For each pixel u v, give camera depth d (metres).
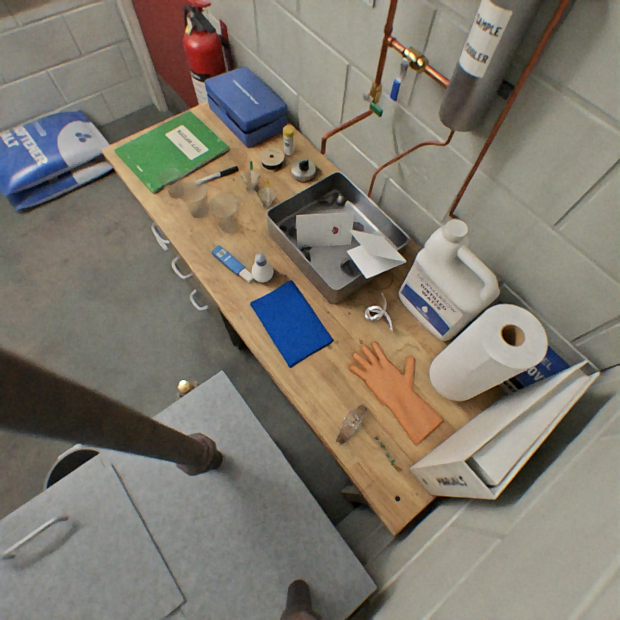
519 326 0.701
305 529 0.628
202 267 1.052
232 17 1.231
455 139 0.809
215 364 1.867
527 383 0.870
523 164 0.719
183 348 1.895
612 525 0.391
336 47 0.937
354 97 0.985
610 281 0.711
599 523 0.408
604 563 0.355
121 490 0.638
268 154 1.193
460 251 0.790
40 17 1.916
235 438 0.683
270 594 0.591
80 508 0.626
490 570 0.478
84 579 0.588
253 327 0.985
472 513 0.673
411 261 1.081
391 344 0.978
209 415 0.698
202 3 1.145
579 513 0.448
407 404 0.909
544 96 0.625
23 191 2.132
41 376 0.194
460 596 0.476
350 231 1.008
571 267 0.759
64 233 2.145
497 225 0.848
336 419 0.898
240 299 1.016
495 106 0.700
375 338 0.983
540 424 0.621
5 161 2.031
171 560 0.605
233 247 1.081
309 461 1.701
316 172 1.203
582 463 0.546
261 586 0.595
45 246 2.107
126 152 1.194
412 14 0.730
